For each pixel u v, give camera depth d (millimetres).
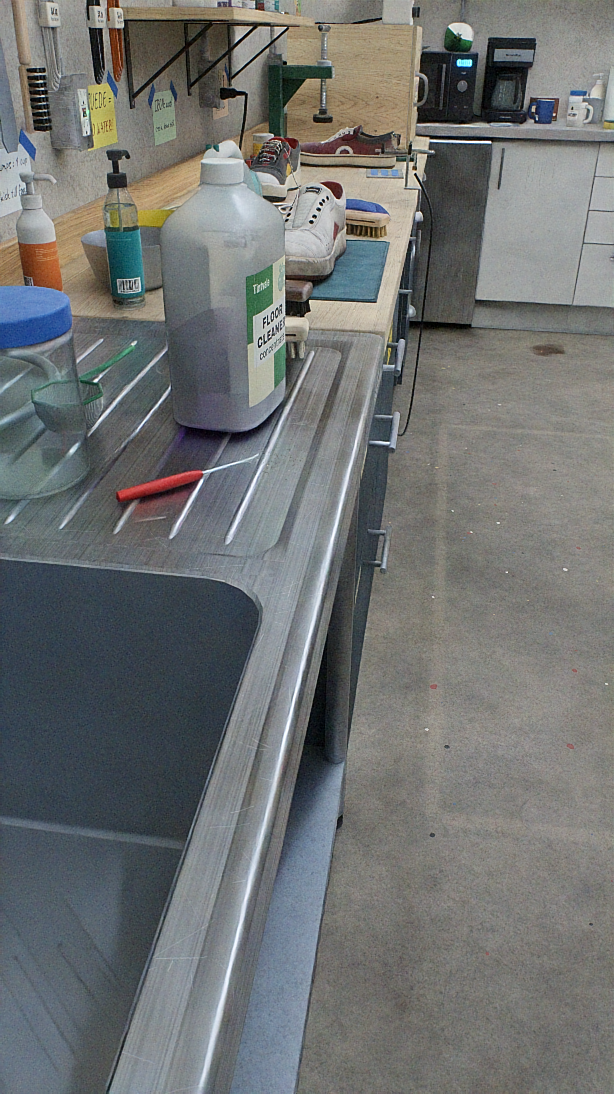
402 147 2707
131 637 622
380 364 1008
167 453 758
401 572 2204
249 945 358
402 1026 1192
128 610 610
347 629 1253
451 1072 1139
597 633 1988
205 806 409
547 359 3666
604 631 1995
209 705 643
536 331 4011
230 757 437
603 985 1247
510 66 3549
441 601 2094
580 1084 1126
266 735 450
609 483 2656
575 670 1871
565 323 3987
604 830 1494
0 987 613
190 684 636
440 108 3551
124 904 674
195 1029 315
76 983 617
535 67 3871
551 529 2404
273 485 713
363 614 1686
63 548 611
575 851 1454
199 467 741
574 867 1426
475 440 2924
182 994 328
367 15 3861
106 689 651
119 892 684
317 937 1130
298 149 1982
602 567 2236
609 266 3761
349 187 2056
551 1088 1121
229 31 2252
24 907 670
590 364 3618
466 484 2638
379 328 1072
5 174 1163
